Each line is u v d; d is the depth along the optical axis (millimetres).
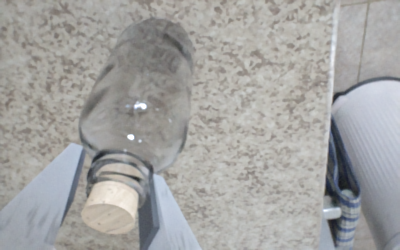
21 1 163
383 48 1154
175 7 161
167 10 162
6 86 194
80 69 185
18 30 172
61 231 285
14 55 181
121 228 101
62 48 177
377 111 1116
